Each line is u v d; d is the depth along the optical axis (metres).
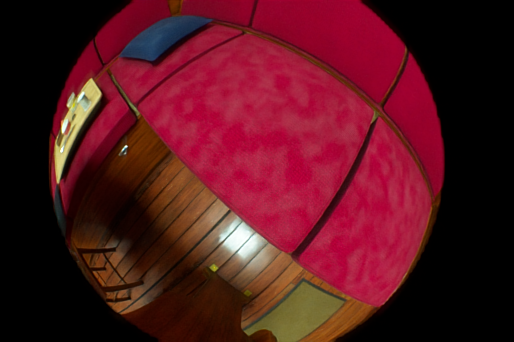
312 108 0.429
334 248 0.321
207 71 0.482
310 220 0.352
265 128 0.405
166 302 0.242
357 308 0.528
